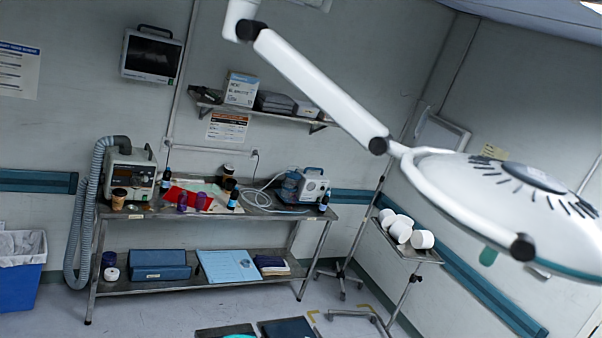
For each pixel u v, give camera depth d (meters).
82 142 2.596
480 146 3.169
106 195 2.468
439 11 3.342
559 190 0.927
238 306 3.291
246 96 2.756
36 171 2.539
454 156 1.058
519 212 0.837
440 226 3.423
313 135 3.364
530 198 0.880
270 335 1.927
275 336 1.930
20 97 2.334
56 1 2.203
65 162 2.607
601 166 2.489
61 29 2.271
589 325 2.474
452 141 3.289
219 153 3.061
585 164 2.562
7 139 2.404
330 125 3.090
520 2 1.973
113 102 2.567
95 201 2.506
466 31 3.343
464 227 0.859
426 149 1.187
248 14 1.208
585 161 2.563
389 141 1.115
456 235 3.290
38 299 2.778
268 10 2.726
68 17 2.259
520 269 2.851
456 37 3.420
